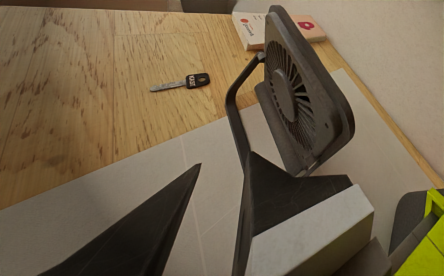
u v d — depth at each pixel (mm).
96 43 176
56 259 94
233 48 268
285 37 129
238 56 262
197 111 180
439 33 301
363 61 412
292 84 139
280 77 145
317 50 398
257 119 207
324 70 112
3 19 152
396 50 355
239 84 203
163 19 239
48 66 146
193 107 181
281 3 635
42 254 93
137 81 172
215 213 136
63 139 123
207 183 146
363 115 317
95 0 420
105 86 156
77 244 99
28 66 140
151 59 193
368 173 235
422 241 54
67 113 133
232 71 238
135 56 187
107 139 134
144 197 124
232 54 259
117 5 454
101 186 117
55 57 152
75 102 139
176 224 51
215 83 213
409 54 338
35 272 89
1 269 85
